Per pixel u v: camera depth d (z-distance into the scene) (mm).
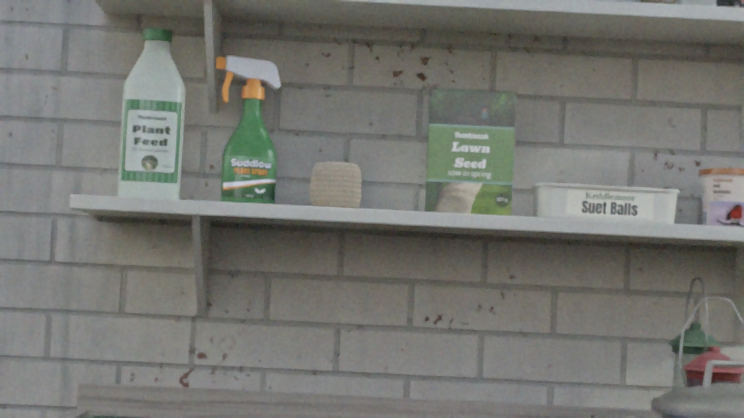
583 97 2383
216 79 2337
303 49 2379
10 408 2342
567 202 2228
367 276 2362
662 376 2362
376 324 2359
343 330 2357
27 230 2357
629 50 2388
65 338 2349
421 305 2362
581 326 2364
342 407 2313
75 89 2370
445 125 2249
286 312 2357
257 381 2351
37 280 2353
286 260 2362
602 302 2367
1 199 2359
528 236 2370
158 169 2238
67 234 2358
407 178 2371
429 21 2314
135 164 2235
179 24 2378
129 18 2377
